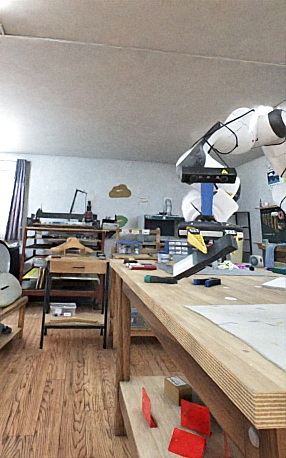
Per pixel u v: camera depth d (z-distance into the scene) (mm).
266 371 395
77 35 2179
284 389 350
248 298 856
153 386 1576
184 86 2869
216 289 979
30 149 5393
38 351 2587
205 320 619
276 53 2299
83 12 1946
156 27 2061
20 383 2043
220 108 3334
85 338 2942
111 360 2465
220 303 779
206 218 698
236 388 376
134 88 2948
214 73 2618
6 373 2175
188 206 776
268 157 1144
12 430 1567
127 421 1332
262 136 1032
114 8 1901
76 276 4109
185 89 2928
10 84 2967
